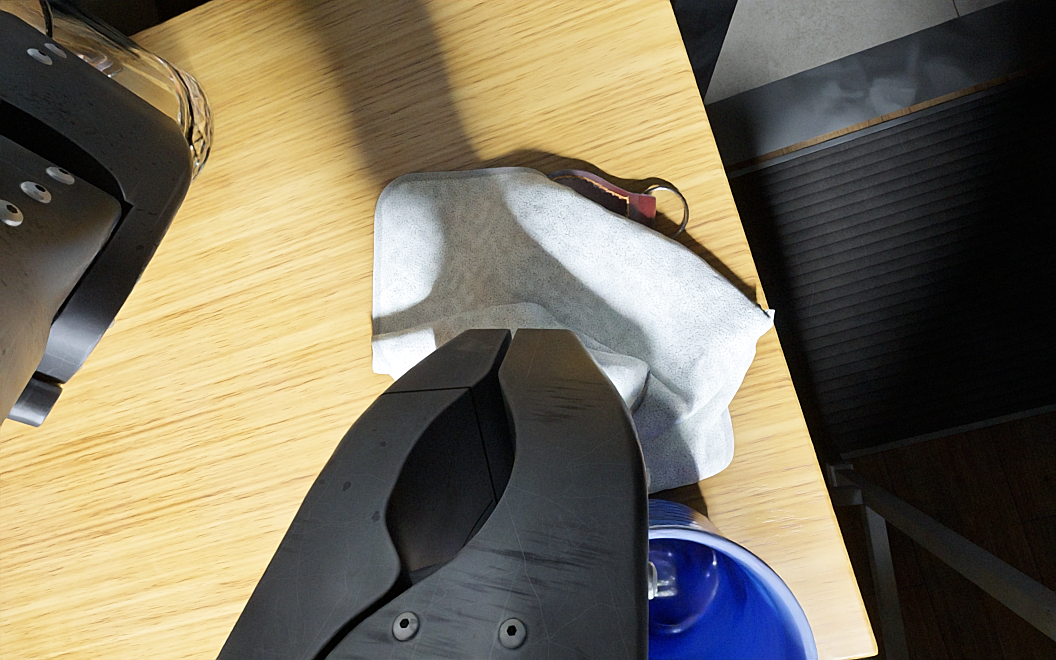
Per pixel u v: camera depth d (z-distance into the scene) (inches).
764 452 9.80
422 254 10.93
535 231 9.70
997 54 39.33
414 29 11.17
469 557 3.57
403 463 4.27
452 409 4.88
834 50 41.39
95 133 6.58
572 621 3.19
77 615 12.22
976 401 39.02
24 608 12.47
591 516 3.70
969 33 39.68
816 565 9.61
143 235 6.31
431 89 11.07
